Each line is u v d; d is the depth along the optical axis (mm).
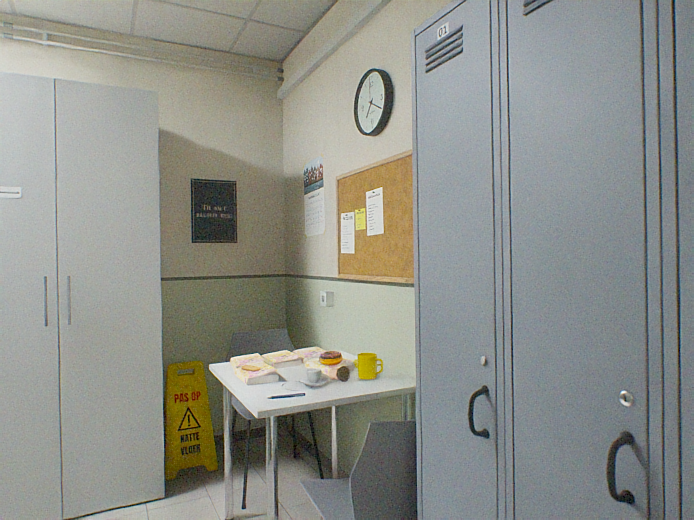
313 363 2130
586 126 770
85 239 2287
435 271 1127
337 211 2560
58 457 2232
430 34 1130
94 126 2306
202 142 3124
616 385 731
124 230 2364
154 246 2426
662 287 672
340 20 2546
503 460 943
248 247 3259
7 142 2148
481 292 991
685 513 645
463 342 1043
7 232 2147
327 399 1679
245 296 3248
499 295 946
